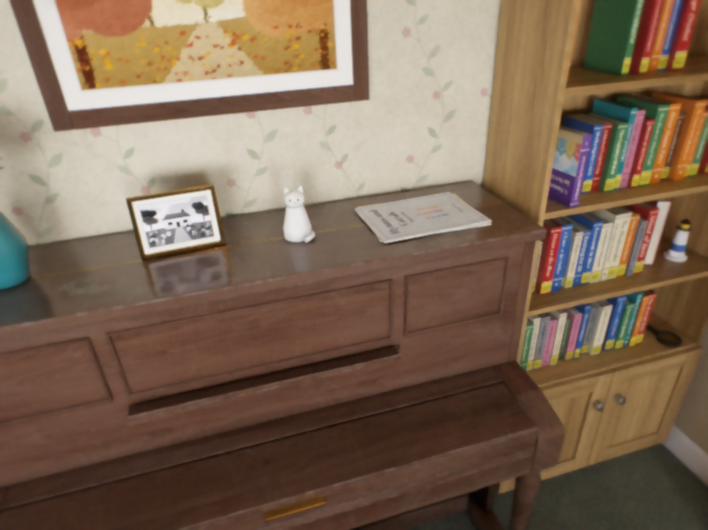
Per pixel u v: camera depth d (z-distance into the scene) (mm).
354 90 1293
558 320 1637
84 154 1206
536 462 1301
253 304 1103
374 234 1234
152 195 1127
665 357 1761
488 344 1385
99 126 1161
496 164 1466
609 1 1265
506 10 1289
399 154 1447
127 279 1085
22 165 1179
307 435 1239
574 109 1513
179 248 1181
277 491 1103
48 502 1102
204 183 1323
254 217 1358
